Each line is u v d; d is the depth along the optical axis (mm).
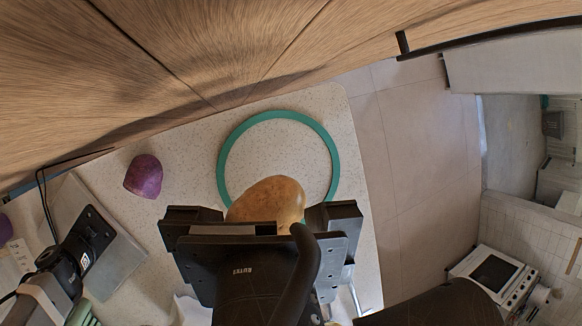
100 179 306
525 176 2107
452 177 1569
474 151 1626
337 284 150
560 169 1902
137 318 345
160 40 89
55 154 232
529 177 2170
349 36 199
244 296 98
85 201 287
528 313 1121
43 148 158
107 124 230
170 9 67
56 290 147
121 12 53
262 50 177
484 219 1739
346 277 172
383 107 1305
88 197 288
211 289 137
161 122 499
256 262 118
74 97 97
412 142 1400
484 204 1719
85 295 303
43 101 73
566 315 670
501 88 991
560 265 879
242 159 374
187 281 160
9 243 220
